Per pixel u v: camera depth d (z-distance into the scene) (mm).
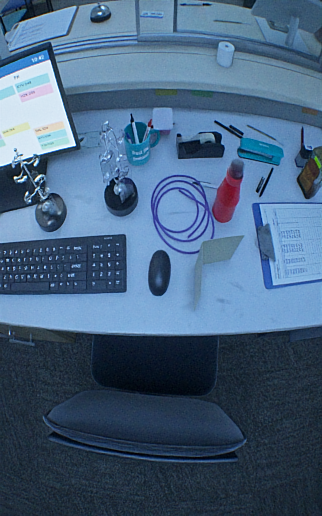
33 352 1412
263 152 840
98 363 968
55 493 1161
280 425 1271
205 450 429
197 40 751
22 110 584
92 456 1245
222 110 950
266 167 873
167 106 961
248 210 824
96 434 445
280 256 773
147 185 852
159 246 792
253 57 760
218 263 776
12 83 507
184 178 858
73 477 1201
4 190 848
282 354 1393
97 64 744
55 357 1407
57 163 886
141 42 761
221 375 1374
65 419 464
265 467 1200
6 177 864
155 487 1192
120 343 979
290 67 755
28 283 745
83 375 1381
